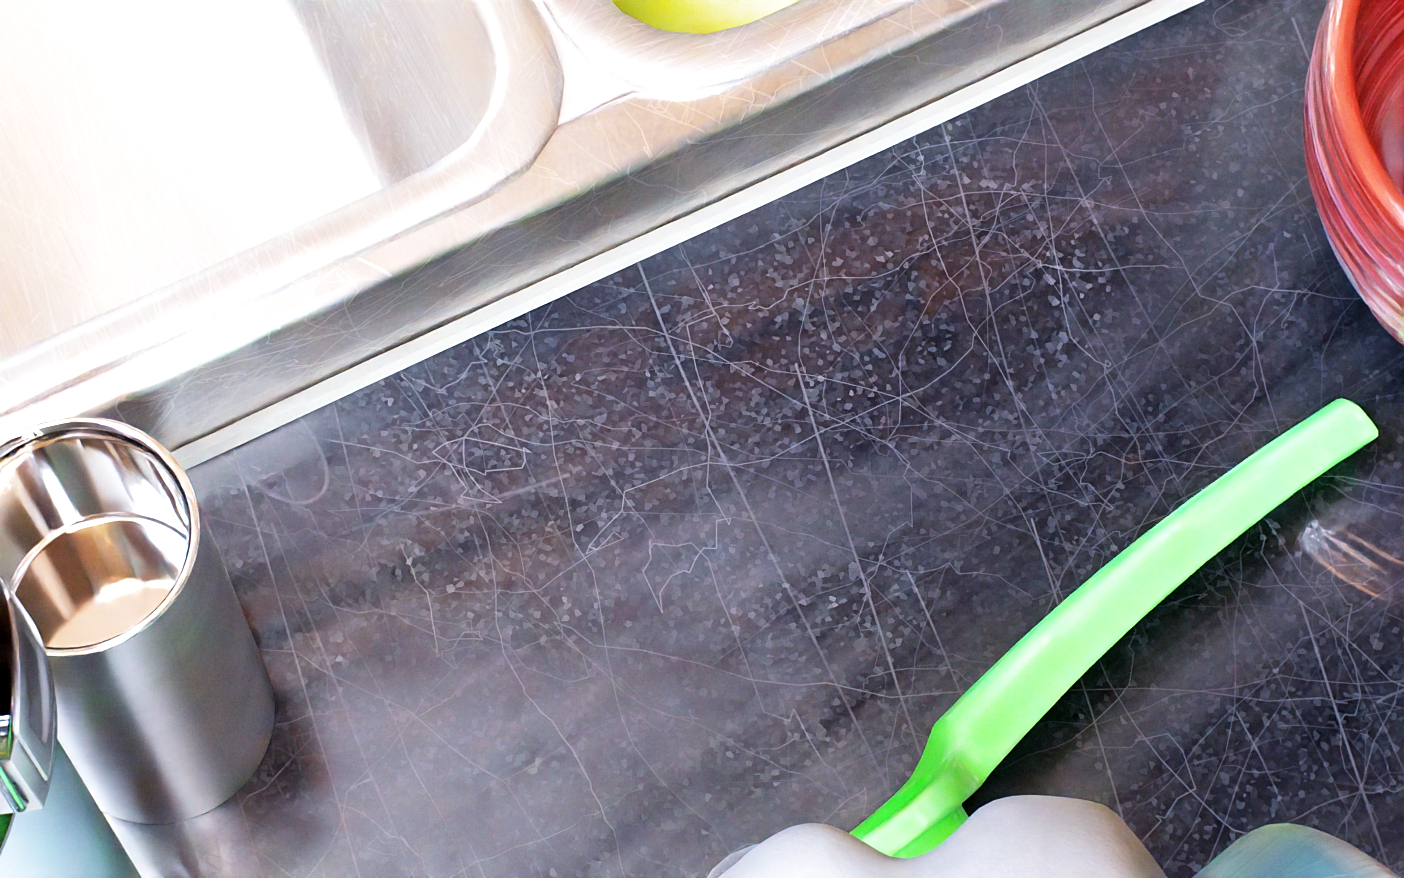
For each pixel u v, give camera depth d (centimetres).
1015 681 69.2
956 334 76.1
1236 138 77.9
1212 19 79.1
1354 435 73.2
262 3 92.8
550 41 75.0
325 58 91.7
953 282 76.6
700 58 74.7
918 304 76.4
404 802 72.0
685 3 79.8
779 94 74.7
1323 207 71.1
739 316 76.4
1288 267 76.6
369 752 72.5
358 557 74.3
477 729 72.6
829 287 76.6
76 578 67.6
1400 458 74.6
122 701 65.0
